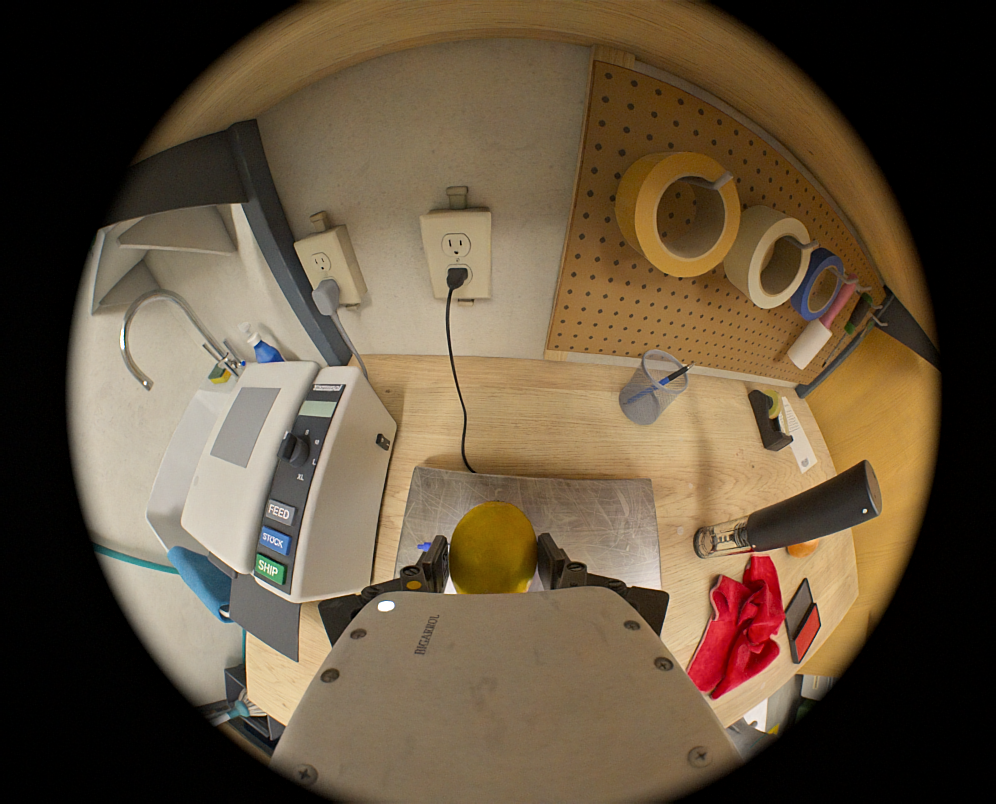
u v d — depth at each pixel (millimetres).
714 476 304
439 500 245
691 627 174
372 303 350
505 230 260
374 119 136
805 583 143
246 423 169
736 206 112
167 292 165
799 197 97
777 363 338
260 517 131
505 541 121
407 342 424
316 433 182
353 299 301
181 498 288
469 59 93
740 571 205
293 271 247
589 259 253
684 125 104
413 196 220
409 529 224
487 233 233
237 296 296
